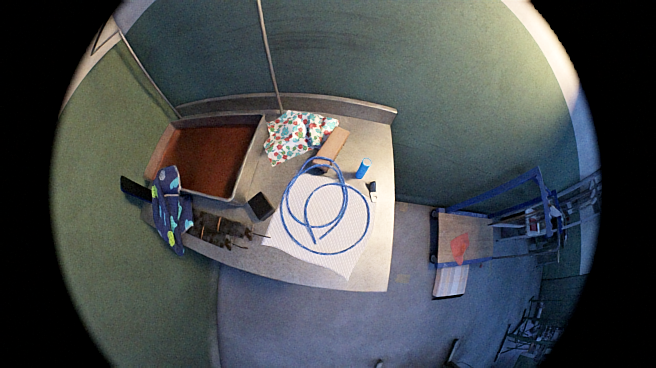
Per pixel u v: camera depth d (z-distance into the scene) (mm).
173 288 470
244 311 872
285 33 225
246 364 670
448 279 923
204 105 417
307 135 412
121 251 204
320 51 271
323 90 387
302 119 402
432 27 146
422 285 979
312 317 898
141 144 305
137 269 269
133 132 249
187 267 619
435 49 191
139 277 268
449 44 163
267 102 423
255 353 735
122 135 199
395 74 293
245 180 333
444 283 914
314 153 402
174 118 451
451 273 939
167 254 479
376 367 683
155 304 308
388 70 288
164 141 362
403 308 919
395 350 775
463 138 412
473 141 402
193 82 324
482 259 876
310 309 920
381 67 286
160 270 410
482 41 106
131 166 272
